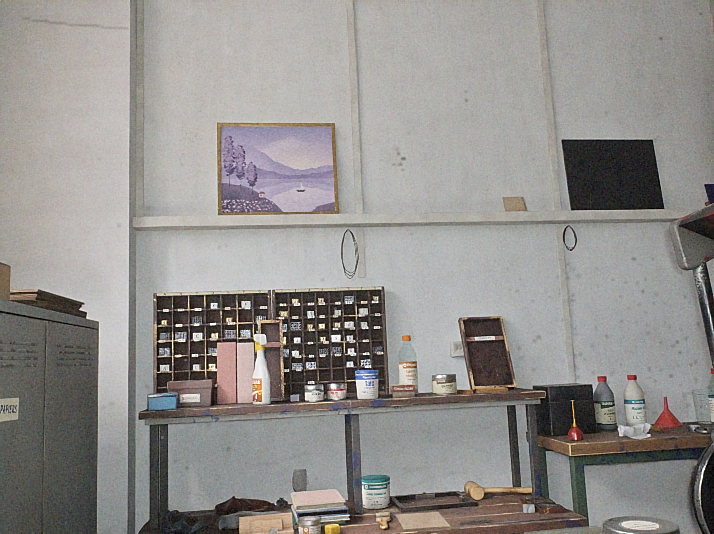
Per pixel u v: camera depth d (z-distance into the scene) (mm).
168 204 2856
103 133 2714
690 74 3279
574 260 3060
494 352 2880
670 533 1121
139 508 2668
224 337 2782
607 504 2917
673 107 3240
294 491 2755
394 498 2662
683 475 2981
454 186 3036
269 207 2862
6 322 1532
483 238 3018
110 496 2522
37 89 2705
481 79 3129
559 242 3056
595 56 3225
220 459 2735
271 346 2715
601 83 3208
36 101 2697
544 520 2278
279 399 2654
